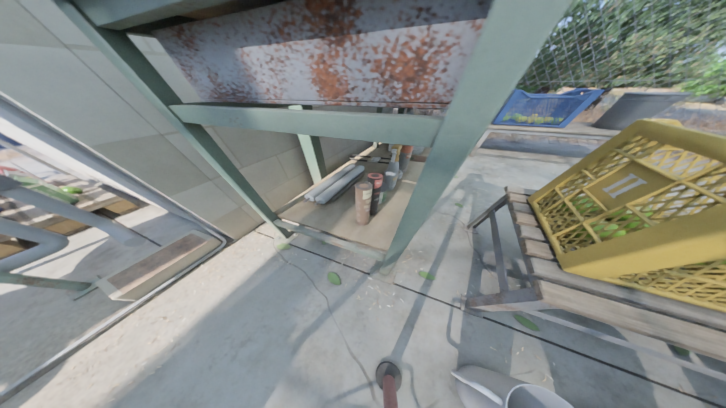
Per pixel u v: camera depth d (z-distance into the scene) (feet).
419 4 0.424
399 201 2.458
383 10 0.455
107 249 2.602
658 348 1.553
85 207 2.880
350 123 0.640
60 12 0.969
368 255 1.833
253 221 2.838
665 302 0.971
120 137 1.325
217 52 0.733
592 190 1.180
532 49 0.333
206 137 1.233
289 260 2.388
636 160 0.992
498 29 0.330
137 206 3.429
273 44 0.624
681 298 0.935
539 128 4.400
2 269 1.687
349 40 0.532
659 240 0.769
